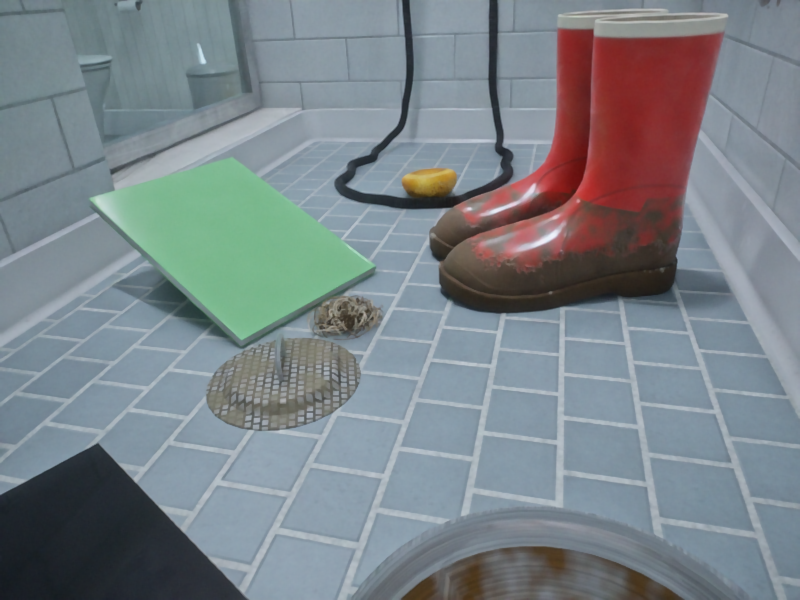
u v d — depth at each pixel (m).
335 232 0.703
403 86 1.075
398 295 0.553
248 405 0.405
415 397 0.415
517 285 0.504
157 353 0.484
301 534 0.315
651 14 0.480
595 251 0.502
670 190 0.484
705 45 0.423
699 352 0.446
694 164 0.794
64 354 0.489
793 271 0.459
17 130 0.543
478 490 0.336
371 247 0.657
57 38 0.579
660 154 0.462
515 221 0.587
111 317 0.543
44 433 0.400
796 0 0.533
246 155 0.919
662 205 0.490
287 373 0.429
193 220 0.574
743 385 0.408
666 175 0.474
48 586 0.288
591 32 0.509
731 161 0.691
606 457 0.354
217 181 0.632
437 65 1.043
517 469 0.349
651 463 0.348
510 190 0.599
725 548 0.295
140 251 0.536
